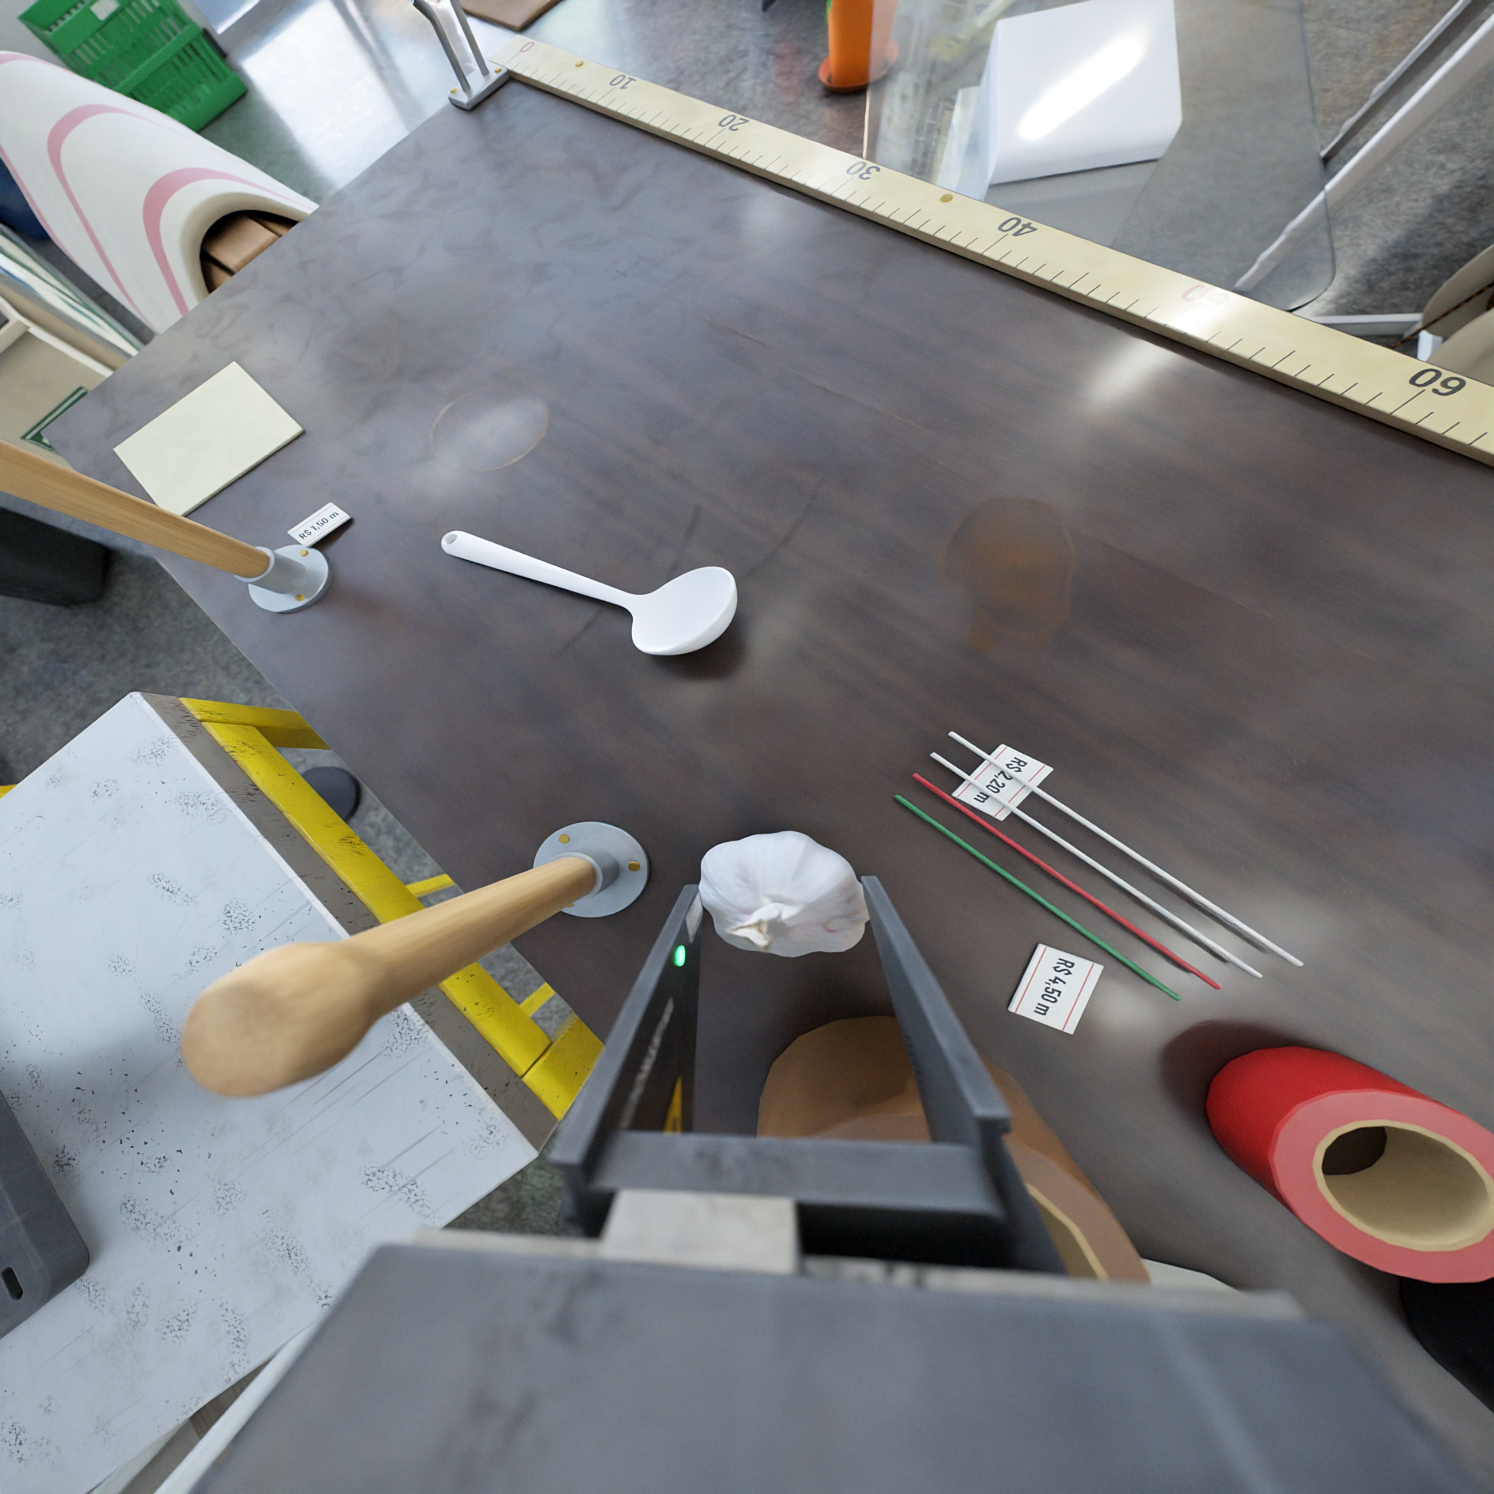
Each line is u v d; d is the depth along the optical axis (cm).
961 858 15.6
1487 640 14.1
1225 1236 12.8
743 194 22.1
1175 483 16.5
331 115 171.8
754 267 21.3
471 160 25.9
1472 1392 11.0
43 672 146.9
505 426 22.2
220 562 19.5
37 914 19.2
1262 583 15.5
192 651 137.6
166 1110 16.6
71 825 19.7
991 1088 5.6
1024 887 14.6
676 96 23.4
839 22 119.9
